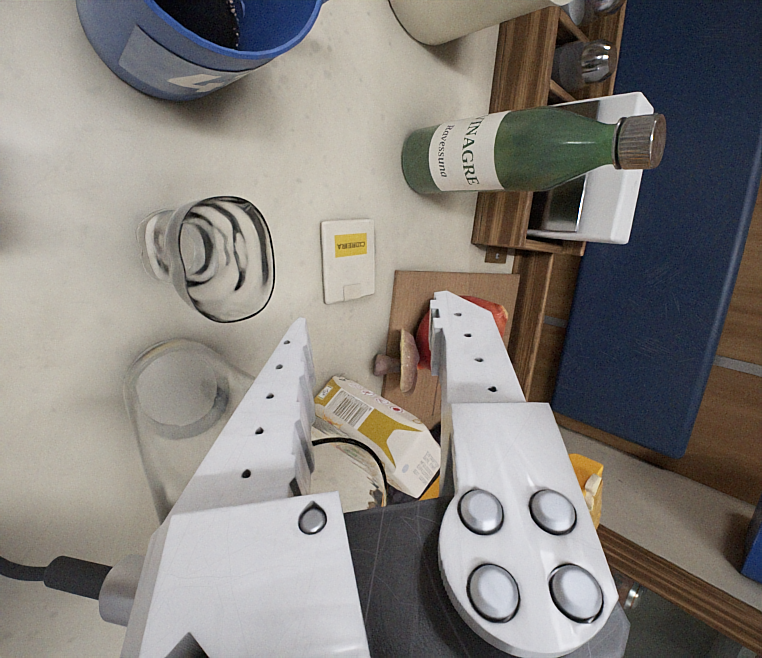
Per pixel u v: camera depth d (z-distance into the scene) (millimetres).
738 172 654
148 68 147
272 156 232
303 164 246
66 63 159
